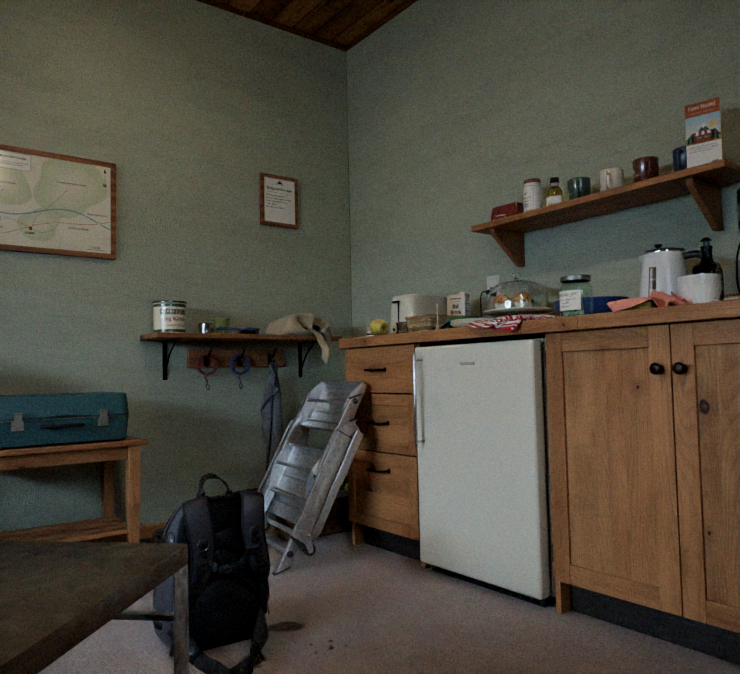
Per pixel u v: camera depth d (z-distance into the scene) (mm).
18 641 740
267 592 1822
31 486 2739
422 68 3314
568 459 1929
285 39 3614
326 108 3757
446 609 2018
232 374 3317
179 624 1118
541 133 2713
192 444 3171
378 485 2659
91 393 2543
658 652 1679
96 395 2513
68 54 2920
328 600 2122
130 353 3015
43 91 2848
